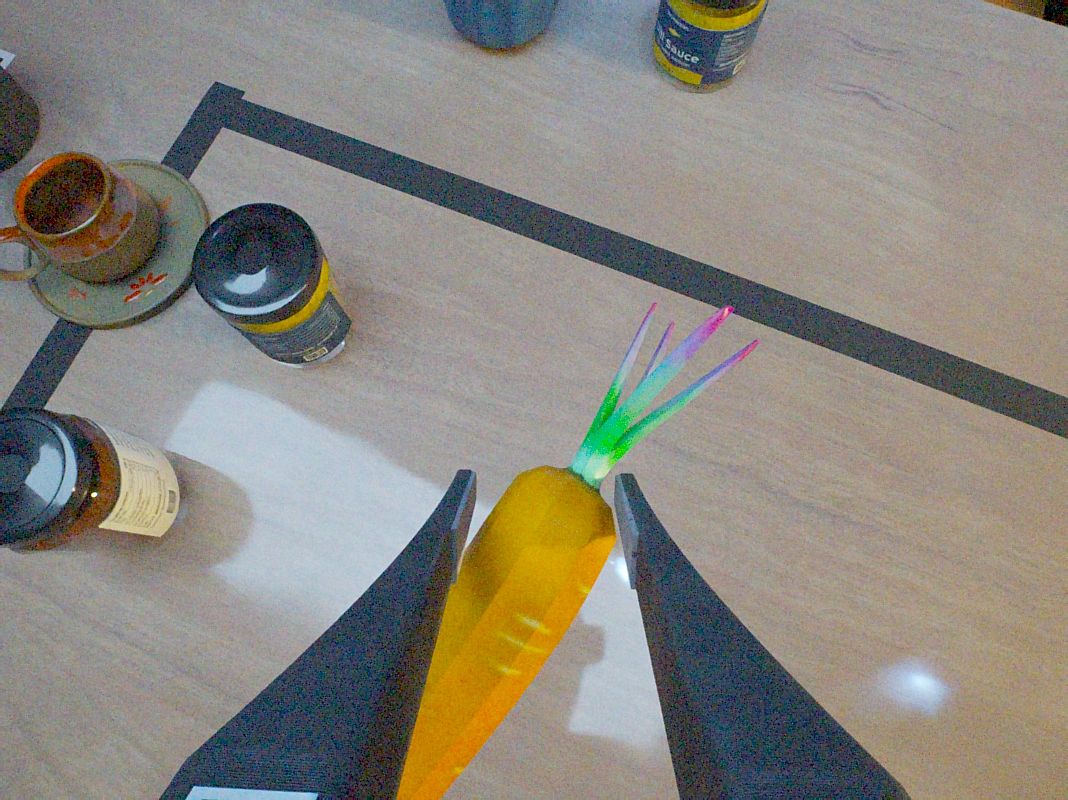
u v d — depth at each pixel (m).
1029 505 0.385
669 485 0.394
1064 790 0.343
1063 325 0.416
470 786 0.351
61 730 0.363
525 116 0.469
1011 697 0.356
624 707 0.360
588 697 0.362
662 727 0.357
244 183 0.459
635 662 0.367
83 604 0.382
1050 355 0.410
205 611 0.379
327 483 0.399
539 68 0.481
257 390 0.416
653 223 0.443
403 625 0.100
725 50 0.430
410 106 0.474
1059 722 0.352
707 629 0.100
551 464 0.399
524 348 0.420
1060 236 0.433
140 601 0.382
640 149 0.459
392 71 0.483
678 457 0.398
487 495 0.395
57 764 0.358
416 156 0.462
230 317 0.343
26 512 0.298
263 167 0.463
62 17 0.507
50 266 0.439
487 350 0.420
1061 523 0.382
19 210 0.388
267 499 0.397
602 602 0.376
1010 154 0.452
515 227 0.444
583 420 0.406
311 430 0.408
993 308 0.420
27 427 0.309
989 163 0.450
